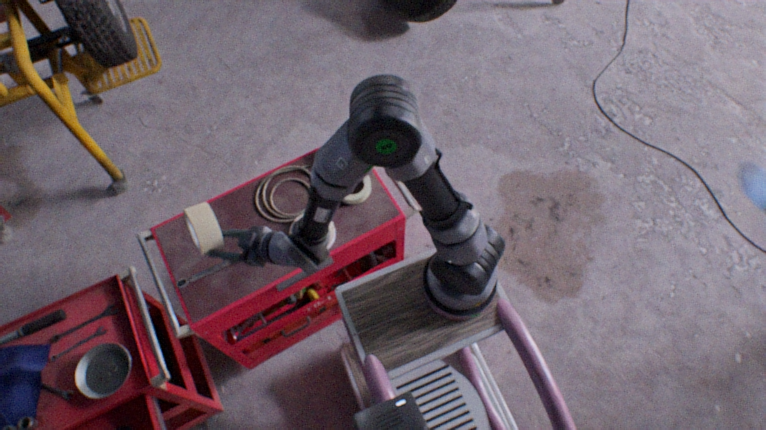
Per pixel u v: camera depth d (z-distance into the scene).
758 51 2.884
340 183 0.861
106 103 2.827
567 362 2.188
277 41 2.992
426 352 1.234
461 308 1.213
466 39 2.968
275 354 2.114
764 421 2.074
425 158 0.835
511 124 2.711
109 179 2.620
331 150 0.836
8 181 2.628
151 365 1.503
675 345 2.209
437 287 1.178
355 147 0.783
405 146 0.783
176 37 3.022
